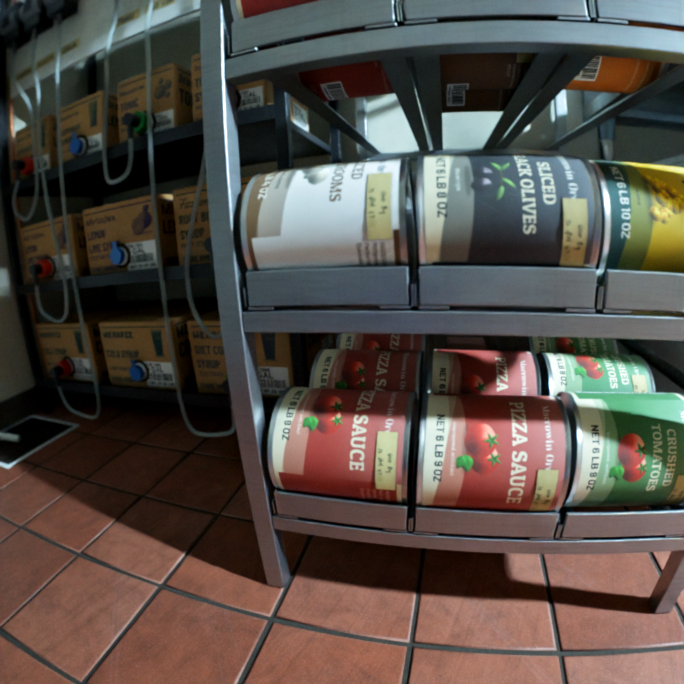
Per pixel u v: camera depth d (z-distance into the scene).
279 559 0.559
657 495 0.397
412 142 1.149
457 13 0.300
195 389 1.094
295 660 0.450
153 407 1.304
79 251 1.065
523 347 0.785
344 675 0.426
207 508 0.782
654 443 0.391
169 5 0.768
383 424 0.475
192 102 0.906
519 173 0.344
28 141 0.985
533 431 0.426
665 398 0.427
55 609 0.493
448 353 0.648
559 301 0.359
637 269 0.351
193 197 0.903
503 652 0.434
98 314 1.254
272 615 0.528
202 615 0.520
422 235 0.371
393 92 0.554
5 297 1.127
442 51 0.329
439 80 0.484
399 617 0.512
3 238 1.097
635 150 0.971
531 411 0.445
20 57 0.911
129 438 1.087
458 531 0.464
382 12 0.316
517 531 0.444
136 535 0.689
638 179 0.330
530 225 0.341
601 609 0.462
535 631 0.454
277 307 0.461
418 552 0.640
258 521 0.540
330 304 0.421
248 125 0.799
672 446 0.383
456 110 0.663
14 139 1.044
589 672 0.374
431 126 0.784
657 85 0.397
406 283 0.394
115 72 1.305
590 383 0.545
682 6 0.236
